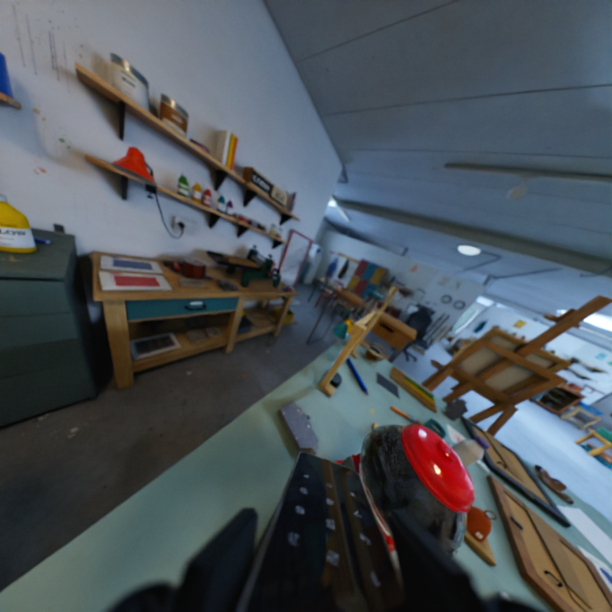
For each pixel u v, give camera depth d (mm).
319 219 2213
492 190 1335
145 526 194
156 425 841
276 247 1890
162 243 1073
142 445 755
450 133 1061
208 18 735
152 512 205
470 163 1198
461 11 603
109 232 870
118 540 179
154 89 735
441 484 167
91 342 904
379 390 726
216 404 1060
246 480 271
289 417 385
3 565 419
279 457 319
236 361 1446
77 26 542
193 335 1245
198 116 887
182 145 864
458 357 1094
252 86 984
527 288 3033
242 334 1531
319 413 448
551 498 558
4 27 464
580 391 4075
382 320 1496
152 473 694
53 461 609
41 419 686
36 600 136
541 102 733
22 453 592
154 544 187
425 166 1421
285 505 70
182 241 1154
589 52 555
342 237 5278
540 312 4167
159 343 1066
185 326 1314
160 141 834
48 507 524
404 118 1104
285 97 1146
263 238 1680
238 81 927
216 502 236
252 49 896
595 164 851
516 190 1059
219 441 302
